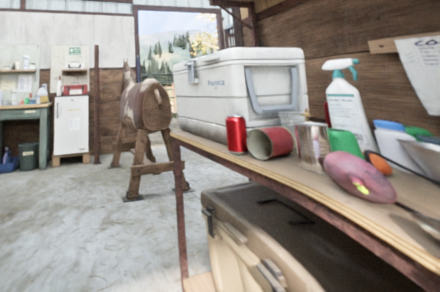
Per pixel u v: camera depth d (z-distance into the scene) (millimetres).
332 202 514
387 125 752
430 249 447
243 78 906
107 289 1419
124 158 3988
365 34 1009
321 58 1169
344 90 876
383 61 965
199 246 1679
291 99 959
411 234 466
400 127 747
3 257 1777
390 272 835
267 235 845
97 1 4818
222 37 5338
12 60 4176
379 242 481
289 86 978
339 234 912
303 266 763
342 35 1082
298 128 669
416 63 883
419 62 879
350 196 532
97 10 4787
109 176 3151
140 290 1397
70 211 2234
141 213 2145
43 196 2591
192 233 1818
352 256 839
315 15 1202
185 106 1299
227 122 852
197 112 1175
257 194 1134
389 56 953
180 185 1276
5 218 2219
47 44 4385
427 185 676
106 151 4333
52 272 1571
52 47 4379
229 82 926
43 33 4400
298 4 1298
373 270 820
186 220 1997
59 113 3762
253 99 907
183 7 5219
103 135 4365
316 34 1197
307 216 973
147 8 5001
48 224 2037
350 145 656
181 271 1219
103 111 4434
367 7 1007
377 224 468
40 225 2039
